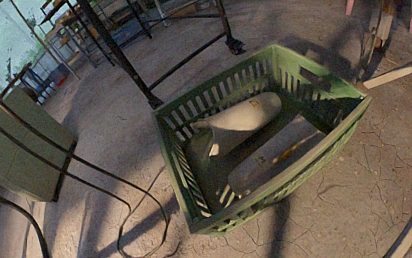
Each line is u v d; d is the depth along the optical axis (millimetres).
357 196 265
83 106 1180
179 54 1029
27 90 631
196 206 287
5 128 427
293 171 206
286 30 788
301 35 713
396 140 271
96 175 624
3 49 7691
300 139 306
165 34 1478
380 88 376
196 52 664
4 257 475
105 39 430
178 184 261
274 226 315
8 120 447
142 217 441
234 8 1323
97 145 755
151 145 612
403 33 437
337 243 230
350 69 476
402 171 223
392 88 350
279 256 269
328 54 565
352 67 477
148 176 529
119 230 425
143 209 457
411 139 242
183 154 486
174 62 978
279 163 307
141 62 1212
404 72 223
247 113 409
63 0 1836
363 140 329
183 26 1440
